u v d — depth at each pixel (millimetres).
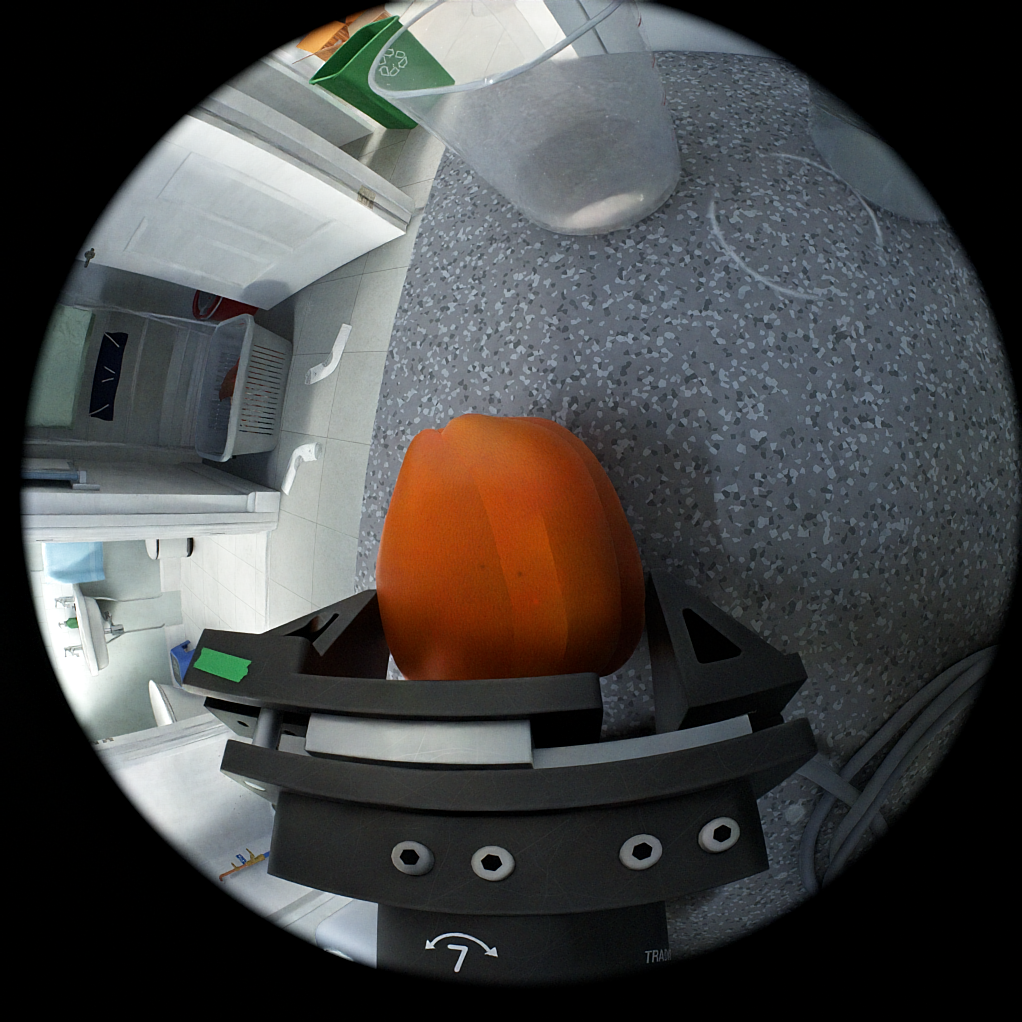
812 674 126
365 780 57
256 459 1703
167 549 1868
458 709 68
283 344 1554
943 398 105
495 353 182
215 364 1526
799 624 130
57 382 885
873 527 119
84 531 850
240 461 1768
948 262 96
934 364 106
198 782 1212
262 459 1680
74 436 1230
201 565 1979
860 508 122
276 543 1627
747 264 138
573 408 167
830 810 114
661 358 153
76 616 1406
